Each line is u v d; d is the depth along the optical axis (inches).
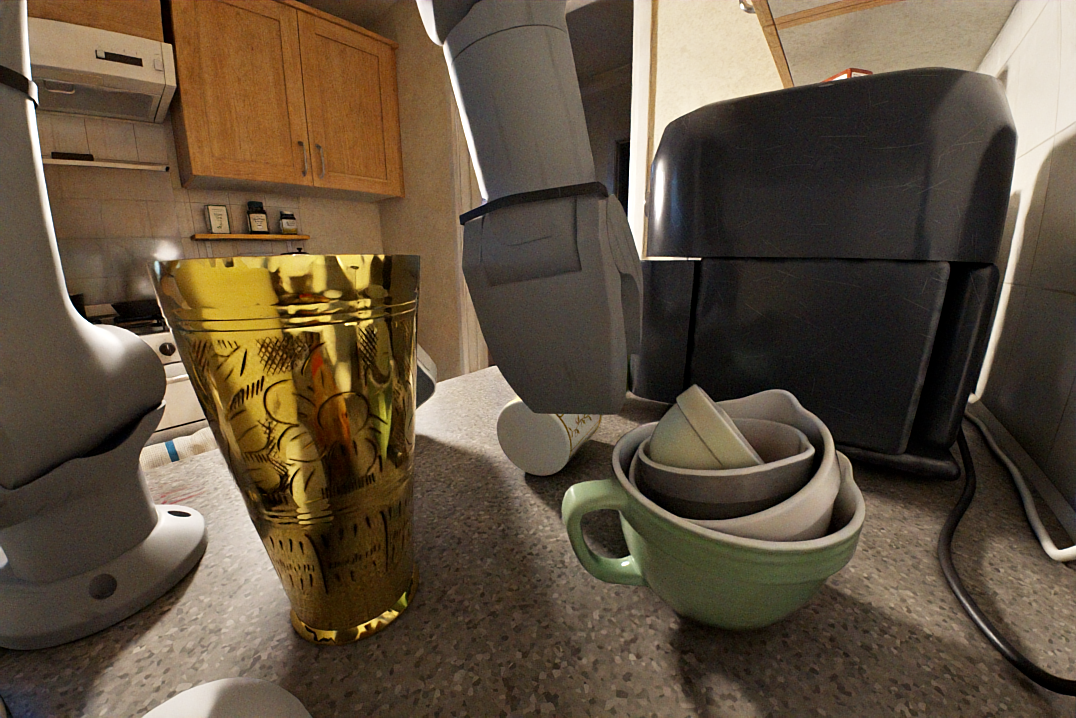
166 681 5.49
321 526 5.51
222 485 11.08
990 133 8.22
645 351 14.84
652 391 14.98
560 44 6.65
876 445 10.87
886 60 22.22
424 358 14.48
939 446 10.71
